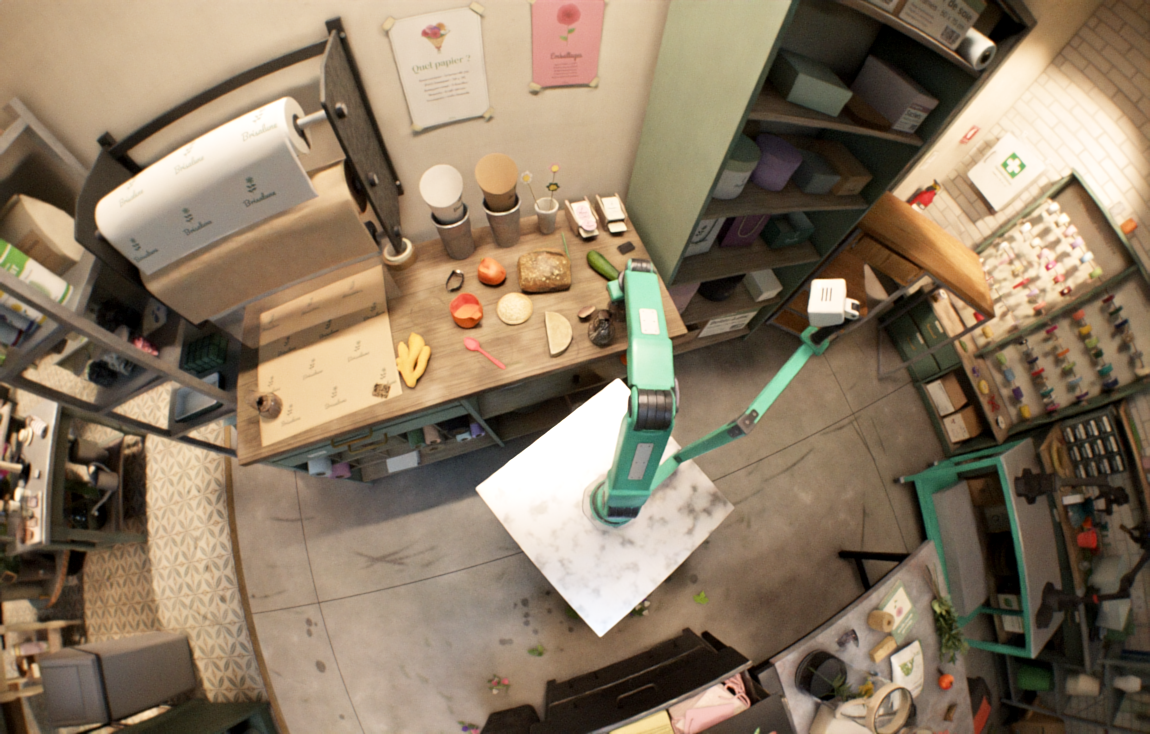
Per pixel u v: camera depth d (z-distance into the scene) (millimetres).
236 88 412
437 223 981
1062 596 845
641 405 557
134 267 429
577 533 994
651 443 617
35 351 264
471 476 1701
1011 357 1610
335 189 564
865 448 1998
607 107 904
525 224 1168
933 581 1052
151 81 286
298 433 831
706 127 709
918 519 1858
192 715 778
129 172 378
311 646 1259
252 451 788
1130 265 734
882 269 1468
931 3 363
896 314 2176
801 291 1858
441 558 1540
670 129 841
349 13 429
